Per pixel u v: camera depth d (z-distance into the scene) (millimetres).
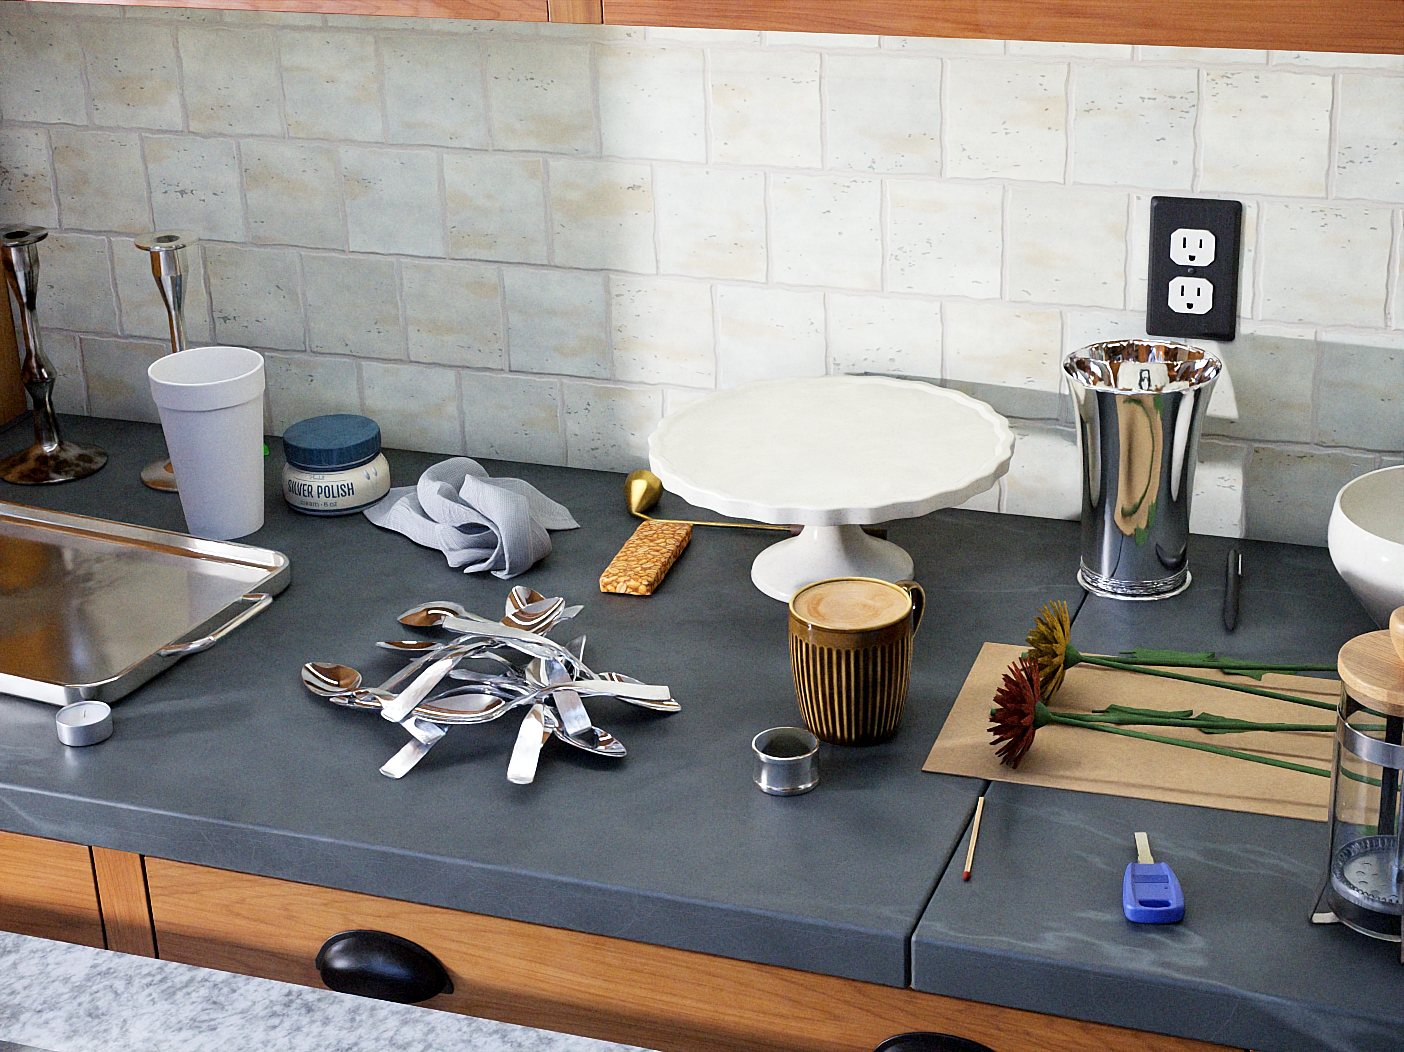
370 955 1606
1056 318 1931
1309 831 1528
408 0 1663
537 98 2017
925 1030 1489
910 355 1988
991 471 1792
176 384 1956
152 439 2251
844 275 1981
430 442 2188
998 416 1895
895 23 1547
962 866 1505
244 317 2207
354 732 1699
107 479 2162
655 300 2051
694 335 2051
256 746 1686
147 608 1891
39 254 2260
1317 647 1764
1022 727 1586
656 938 1503
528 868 1522
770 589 1878
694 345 2055
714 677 1757
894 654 1621
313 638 1843
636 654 1796
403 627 1855
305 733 1701
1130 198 1871
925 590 1880
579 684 1672
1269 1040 1376
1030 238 1912
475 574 1941
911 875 1497
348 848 1564
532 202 2056
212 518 2014
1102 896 1467
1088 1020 1414
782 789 1592
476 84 2032
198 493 2005
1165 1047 1432
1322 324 1857
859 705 1628
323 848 1571
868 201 1948
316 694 1756
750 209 1988
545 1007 1590
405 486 2120
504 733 1689
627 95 1987
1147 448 1791
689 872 1510
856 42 1900
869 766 1626
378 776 1639
